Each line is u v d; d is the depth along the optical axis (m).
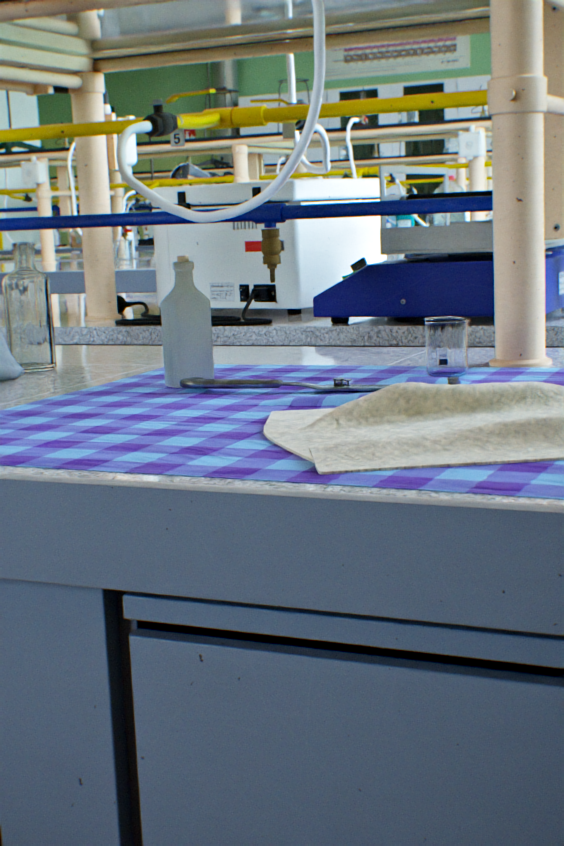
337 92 10.793
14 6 1.599
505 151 1.360
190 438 1.035
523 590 0.774
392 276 1.927
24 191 5.660
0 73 2.011
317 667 0.873
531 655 0.805
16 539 0.934
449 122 4.501
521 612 0.777
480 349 1.570
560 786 0.812
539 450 0.909
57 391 1.362
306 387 1.259
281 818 0.907
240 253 2.229
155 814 0.954
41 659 0.975
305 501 0.827
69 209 5.558
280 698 0.890
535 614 0.773
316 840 0.897
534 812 0.823
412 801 0.860
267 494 0.838
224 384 1.281
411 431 1.009
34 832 1.008
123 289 4.443
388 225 7.535
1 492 0.932
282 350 1.659
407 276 1.917
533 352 1.392
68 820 0.991
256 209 1.823
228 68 11.293
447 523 0.787
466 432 0.932
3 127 8.926
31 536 0.927
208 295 2.286
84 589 0.946
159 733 0.940
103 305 2.287
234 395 1.267
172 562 0.879
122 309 2.416
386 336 1.929
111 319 2.287
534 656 0.805
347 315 1.972
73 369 1.554
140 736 0.948
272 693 0.892
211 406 1.200
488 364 1.423
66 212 5.559
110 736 0.960
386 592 0.813
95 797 0.976
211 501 0.857
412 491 0.813
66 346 1.838
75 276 4.518
